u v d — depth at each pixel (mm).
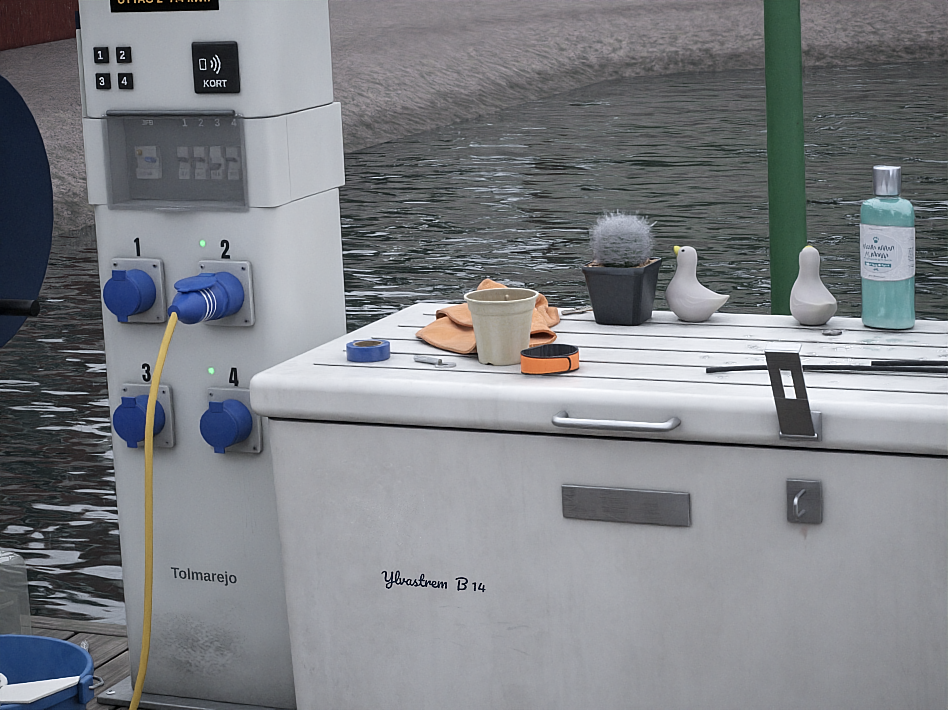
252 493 3267
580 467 2795
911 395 2661
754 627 2753
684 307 3117
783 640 2742
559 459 2803
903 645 2684
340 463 2925
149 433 3035
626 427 2702
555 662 2869
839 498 2674
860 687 2717
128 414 3257
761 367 2806
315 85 3259
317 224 3281
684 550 2766
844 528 2680
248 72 3135
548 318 3156
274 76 3148
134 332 3290
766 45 4305
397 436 2884
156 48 3183
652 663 2817
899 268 2993
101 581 5572
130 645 3409
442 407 2837
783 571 2722
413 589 2925
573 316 3208
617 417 2748
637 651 2821
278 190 3171
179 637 3366
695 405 2709
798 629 2731
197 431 3282
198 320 3114
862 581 2686
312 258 3271
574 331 3105
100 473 6609
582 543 2817
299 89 3215
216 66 3144
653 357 2917
